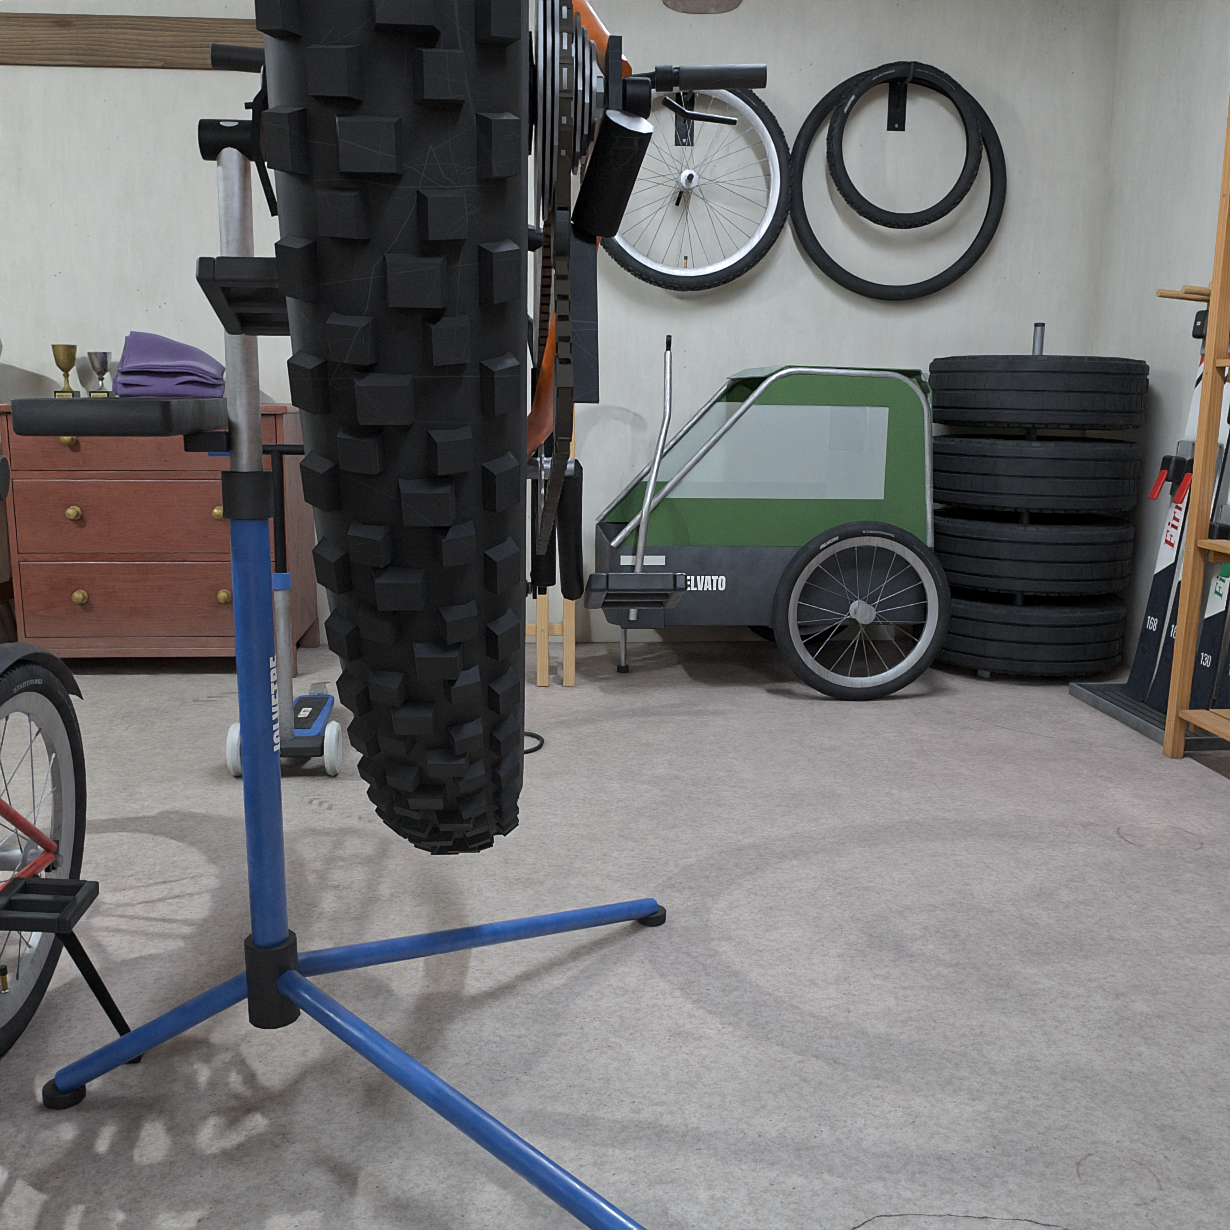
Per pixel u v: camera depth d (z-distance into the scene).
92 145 3.418
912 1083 1.397
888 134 3.625
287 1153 1.251
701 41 3.520
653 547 3.082
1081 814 2.313
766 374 3.044
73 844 1.627
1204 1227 1.150
